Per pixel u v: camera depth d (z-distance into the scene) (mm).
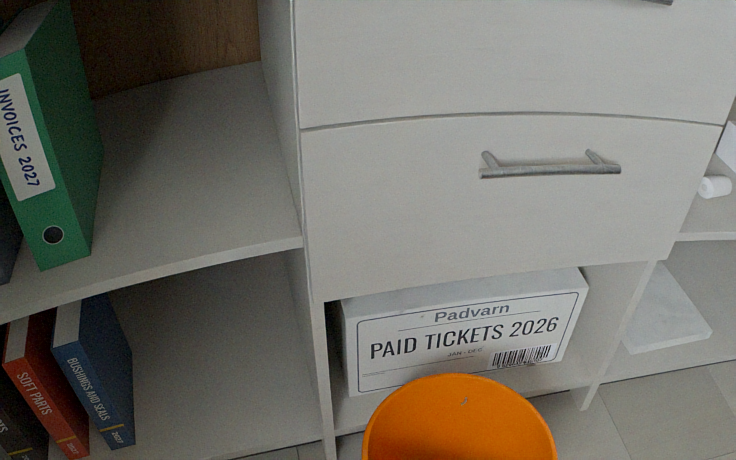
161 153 761
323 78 473
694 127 611
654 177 678
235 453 1008
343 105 506
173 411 1034
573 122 582
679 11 459
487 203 664
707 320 1236
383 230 662
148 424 1018
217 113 821
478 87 521
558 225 722
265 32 730
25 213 553
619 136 610
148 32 798
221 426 1024
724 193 877
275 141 776
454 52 480
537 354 1100
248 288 1187
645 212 732
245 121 806
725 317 1248
